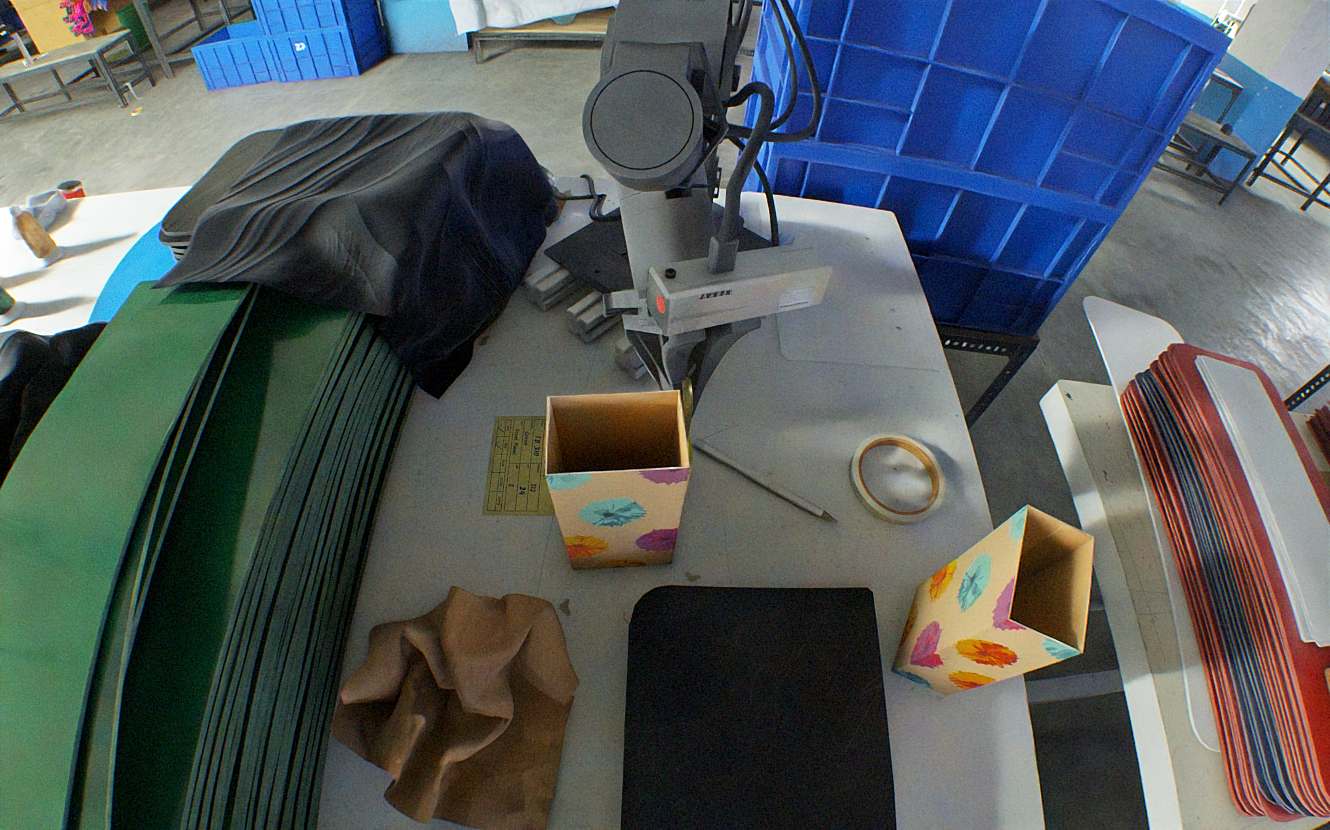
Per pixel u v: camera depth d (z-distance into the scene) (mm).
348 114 2368
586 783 329
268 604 276
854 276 654
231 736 220
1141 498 497
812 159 717
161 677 214
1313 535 352
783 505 468
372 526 414
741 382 543
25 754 149
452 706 342
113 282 486
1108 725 1004
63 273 576
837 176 750
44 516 207
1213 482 420
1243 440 414
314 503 330
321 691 321
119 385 269
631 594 413
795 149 706
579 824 312
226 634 235
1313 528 356
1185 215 2642
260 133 484
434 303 446
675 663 350
